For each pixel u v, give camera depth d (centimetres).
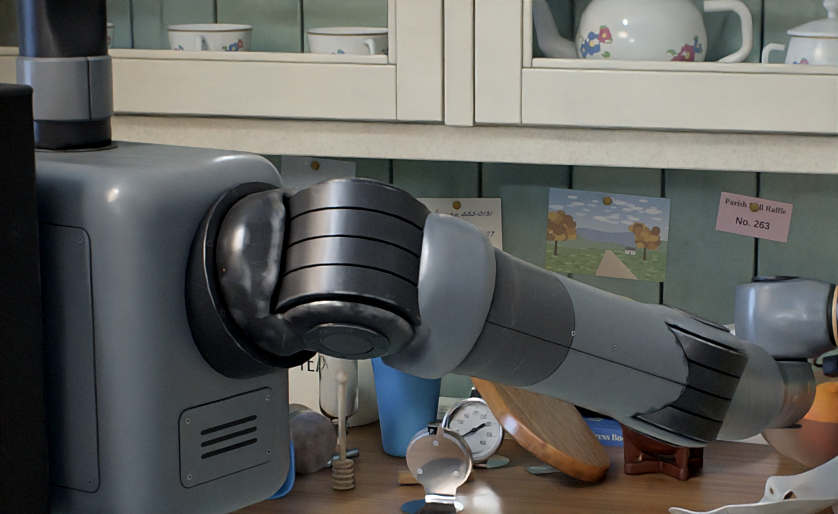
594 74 198.4
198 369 141.3
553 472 208.4
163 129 212.6
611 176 225.8
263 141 210.2
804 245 222.1
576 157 202.5
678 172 223.9
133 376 137.8
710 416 155.8
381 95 204.1
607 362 149.3
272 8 231.6
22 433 136.0
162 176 138.1
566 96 199.5
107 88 147.1
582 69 199.0
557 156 202.9
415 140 206.2
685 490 202.3
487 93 201.4
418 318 138.5
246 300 138.1
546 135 202.8
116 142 151.7
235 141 210.9
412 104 203.4
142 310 137.0
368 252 136.7
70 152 145.6
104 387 138.4
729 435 166.1
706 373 154.5
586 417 222.9
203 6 233.5
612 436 218.4
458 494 200.6
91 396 138.9
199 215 139.6
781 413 174.5
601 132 201.4
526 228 229.3
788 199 221.5
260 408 146.9
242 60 207.2
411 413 211.8
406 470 209.0
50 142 145.8
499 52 200.3
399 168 231.6
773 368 166.4
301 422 206.0
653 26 202.5
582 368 148.4
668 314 155.0
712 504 197.6
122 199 135.7
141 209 135.8
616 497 199.8
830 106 193.5
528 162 203.8
